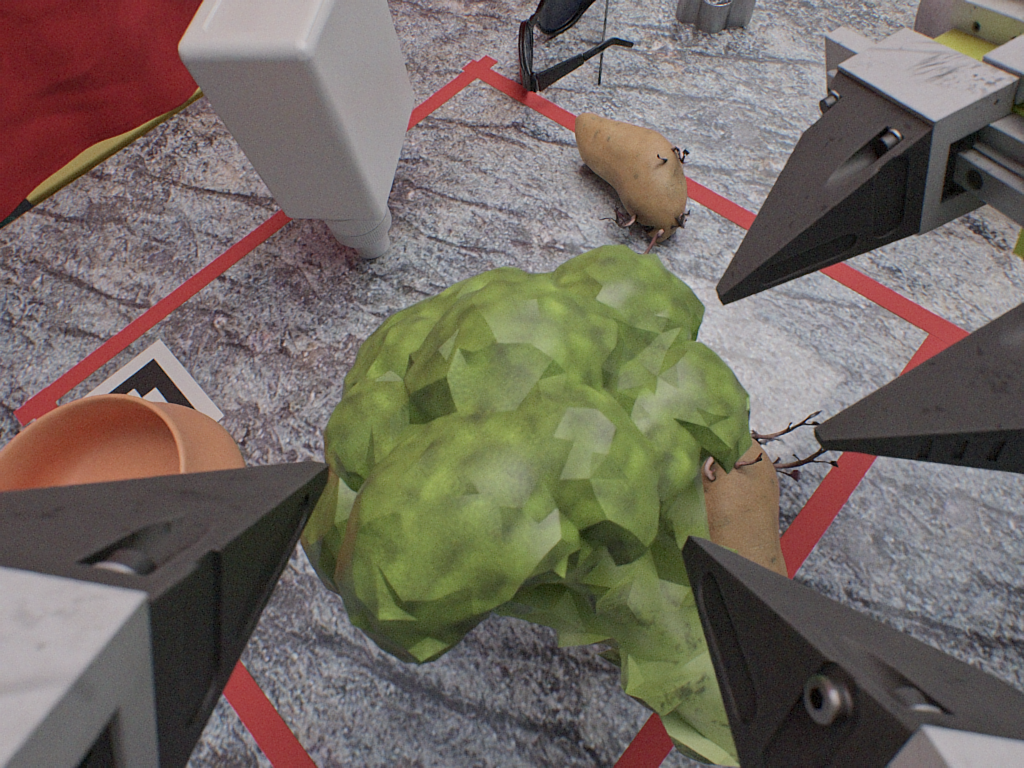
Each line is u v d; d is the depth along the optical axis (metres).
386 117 0.345
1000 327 0.111
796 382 0.348
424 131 0.472
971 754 0.057
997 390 0.108
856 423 0.125
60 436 0.319
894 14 0.490
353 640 0.304
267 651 0.305
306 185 0.327
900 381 0.121
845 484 0.319
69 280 0.433
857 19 0.490
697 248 0.398
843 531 0.308
